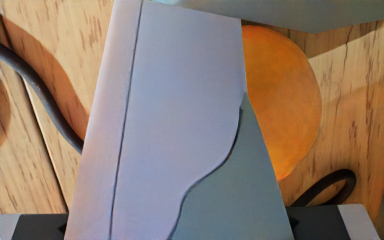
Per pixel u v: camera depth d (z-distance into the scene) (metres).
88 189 0.129
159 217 0.122
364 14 0.158
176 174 0.132
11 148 0.328
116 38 0.172
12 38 0.284
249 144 0.147
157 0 0.159
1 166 0.336
